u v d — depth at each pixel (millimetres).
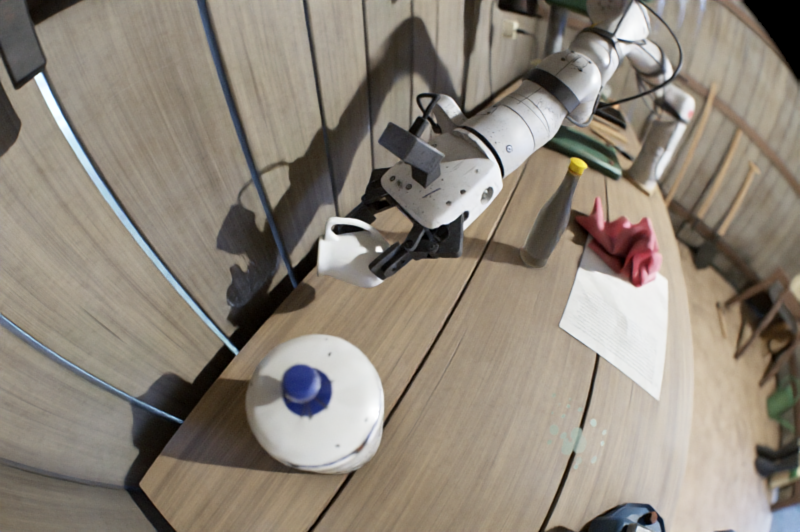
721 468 712
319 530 264
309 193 435
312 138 373
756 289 830
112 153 172
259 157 318
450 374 341
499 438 298
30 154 105
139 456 349
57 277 175
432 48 468
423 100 566
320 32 261
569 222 468
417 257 286
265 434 187
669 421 265
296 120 330
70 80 99
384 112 479
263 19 195
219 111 238
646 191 529
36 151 108
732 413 839
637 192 540
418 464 293
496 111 229
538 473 271
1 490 114
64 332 199
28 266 144
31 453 179
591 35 174
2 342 135
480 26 576
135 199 216
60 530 155
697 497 699
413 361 354
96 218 188
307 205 446
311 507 277
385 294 406
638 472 244
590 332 349
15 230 121
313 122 356
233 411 336
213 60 203
